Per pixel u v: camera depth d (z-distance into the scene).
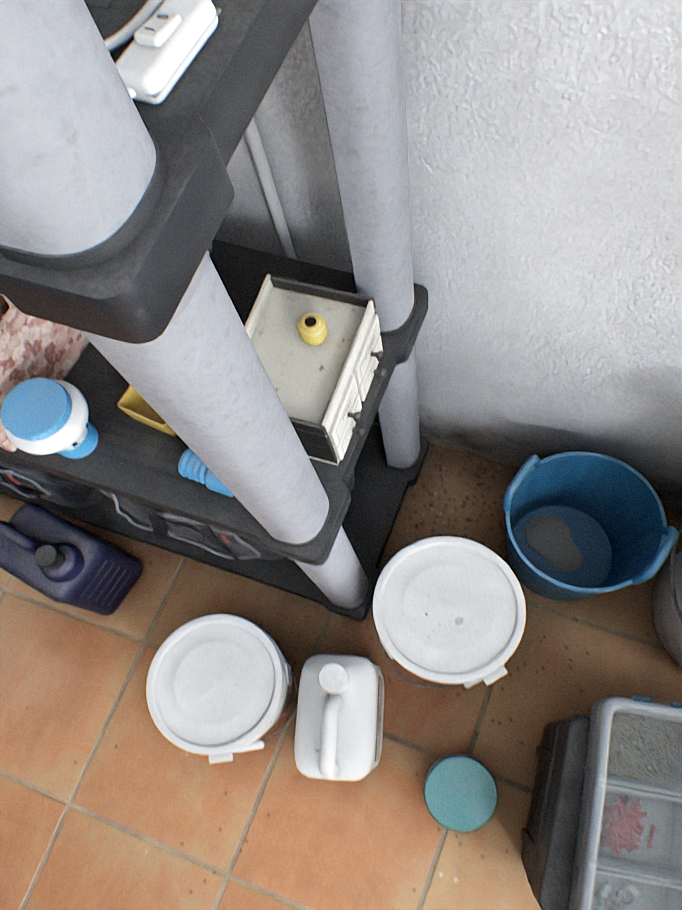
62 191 0.270
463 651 1.102
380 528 1.386
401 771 1.295
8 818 1.341
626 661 1.317
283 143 0.816
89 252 0.300
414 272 0.970
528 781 1.266
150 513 1.225
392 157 0.637
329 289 0.805
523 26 0.578
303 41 0.674
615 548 1.365
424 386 1.302
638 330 0.924
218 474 0.596
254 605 1.432
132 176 0.296
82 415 0.817
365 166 0.634
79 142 0.262
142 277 0.307
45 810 1.339
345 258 0.995
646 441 1.203
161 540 1.429
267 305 0.828
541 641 1.346
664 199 0.703
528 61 0.609
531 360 1.083
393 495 1.407
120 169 0.287
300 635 1.401
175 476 0.874
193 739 1.162
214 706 1.176
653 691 1.294
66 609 1.474
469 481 1.472
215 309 0.401
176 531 1.320
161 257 0.316
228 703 1.175
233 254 0.983
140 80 0.321
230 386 0.455
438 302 1.020
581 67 0.597
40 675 1.432
